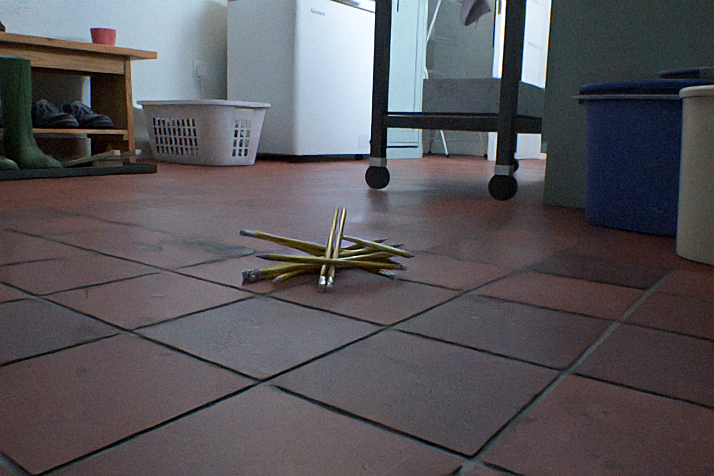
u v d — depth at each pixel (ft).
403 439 1.081
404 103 12.270
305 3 9.164
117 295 1.926
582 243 3.184
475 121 5.037
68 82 8.353
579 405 1.236
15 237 2.826
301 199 4.710
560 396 1.277
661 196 3.436
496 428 1.130
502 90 4.873
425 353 1.509
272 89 9.560
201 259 2.488
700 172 2.665
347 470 0.975
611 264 2.643
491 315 1.842
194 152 8.427
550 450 1.054
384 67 5.436
